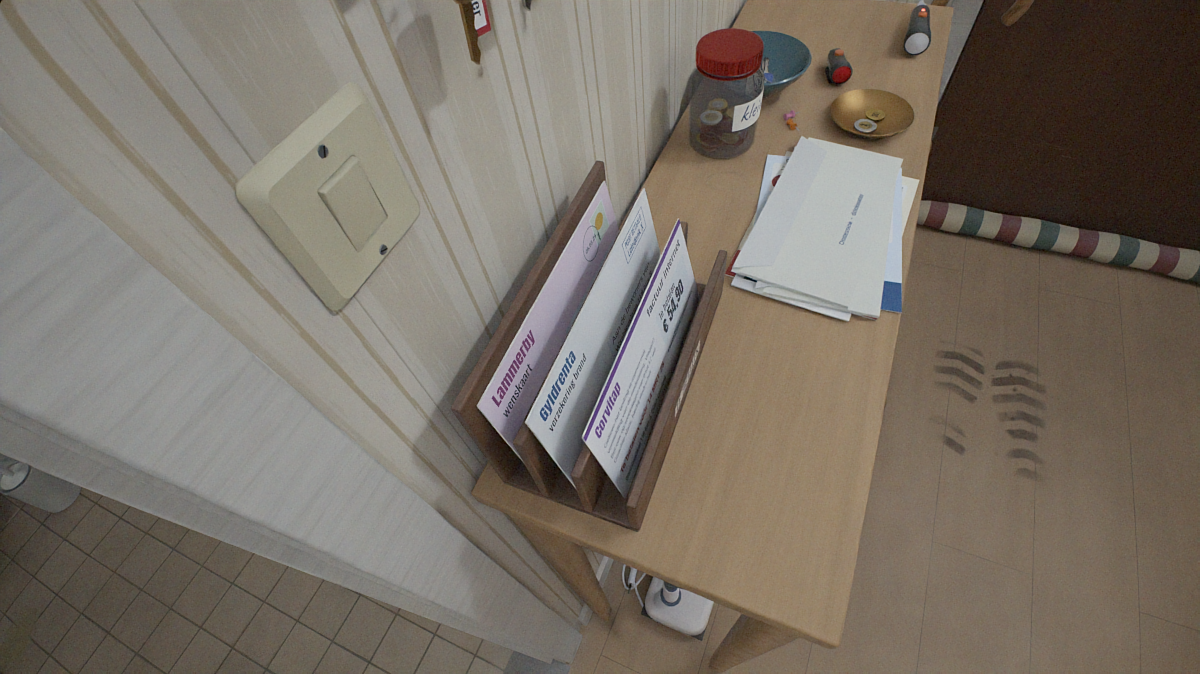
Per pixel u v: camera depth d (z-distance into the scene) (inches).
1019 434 49.51
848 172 23.33
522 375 15.54
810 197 22.70
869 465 16.81
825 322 19.88
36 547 52.97
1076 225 59.62
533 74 14.97
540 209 17.60
